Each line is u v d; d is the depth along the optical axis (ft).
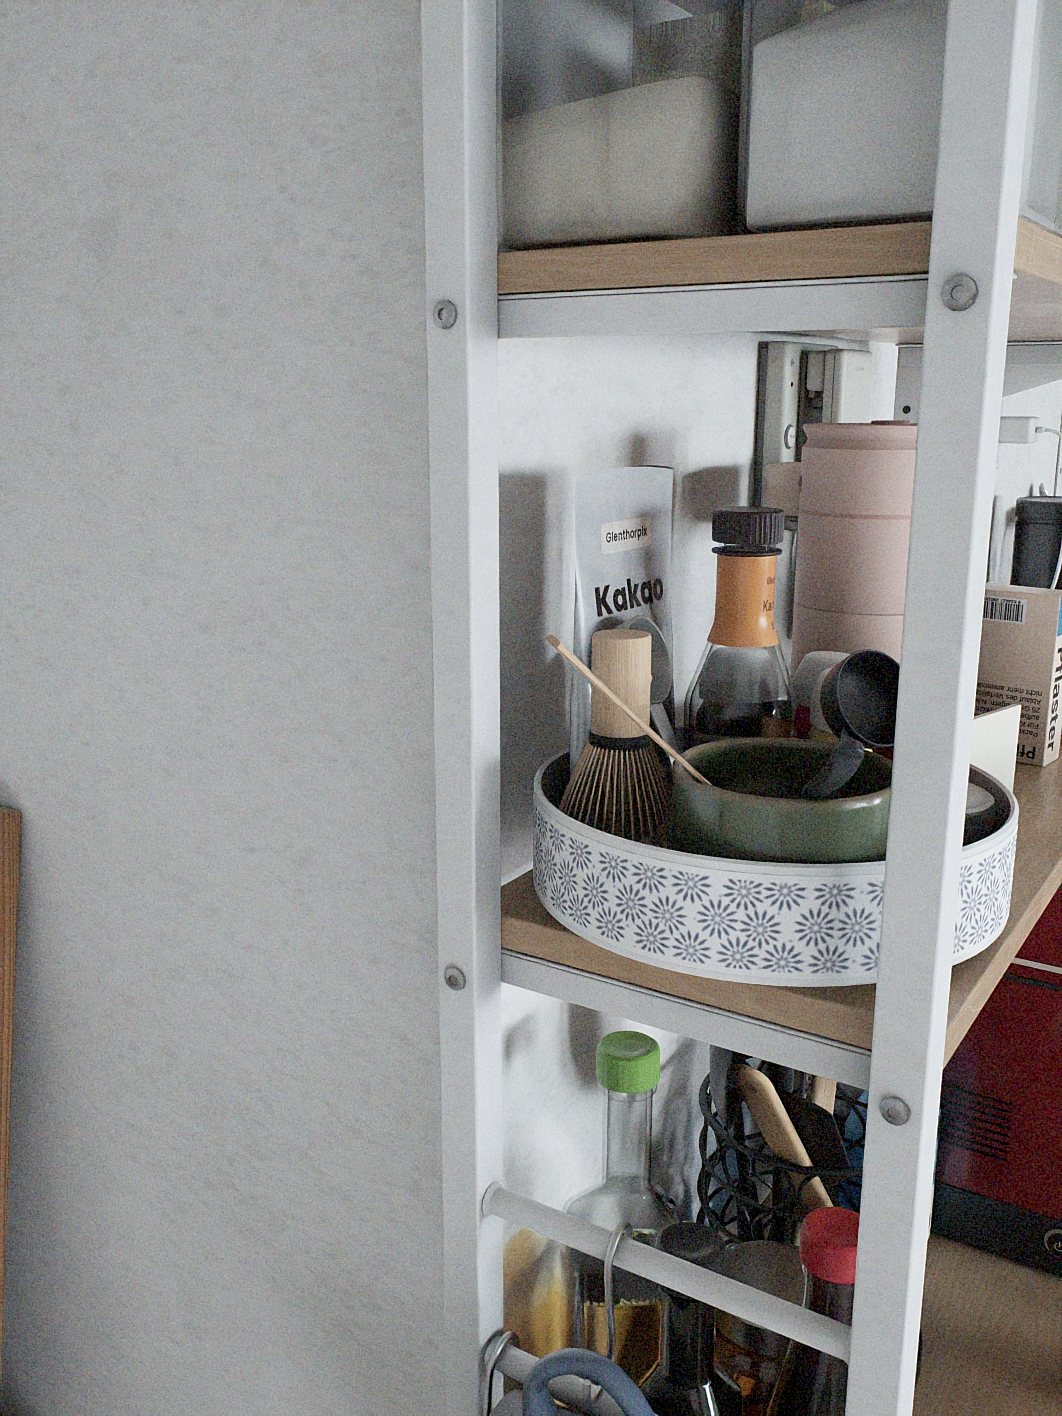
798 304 1.352
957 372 1.216
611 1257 1.680
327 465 1.874
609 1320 1.715
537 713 2.045
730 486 2.560
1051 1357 2.589
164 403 2.033
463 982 1.718
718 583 1.829
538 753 2.065
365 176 1.732
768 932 1.470
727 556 1.803
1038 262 1.310
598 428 2.089
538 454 1.947
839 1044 1.506
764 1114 2.194
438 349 1.536
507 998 2.085
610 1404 1.768
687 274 1.414
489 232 1.516
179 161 1.910
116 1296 2.649
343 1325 2.262
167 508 2.079
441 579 1.605
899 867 1.350
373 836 1.977
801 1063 1.539
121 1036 2.450
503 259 1.538
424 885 1.939
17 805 2.481
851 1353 1.508
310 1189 2.235
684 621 2.462
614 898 1.555
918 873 1.340
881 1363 1.488
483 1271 1.835
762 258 1.365
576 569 1.731
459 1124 1.783
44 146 2.062
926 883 1.337
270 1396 2.425
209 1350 2.504
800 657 2.097
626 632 1.680
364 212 1.745
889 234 1.288
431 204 1.499
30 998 2.596
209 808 2.174
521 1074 2.158
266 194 1.832
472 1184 1.794
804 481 2.047
